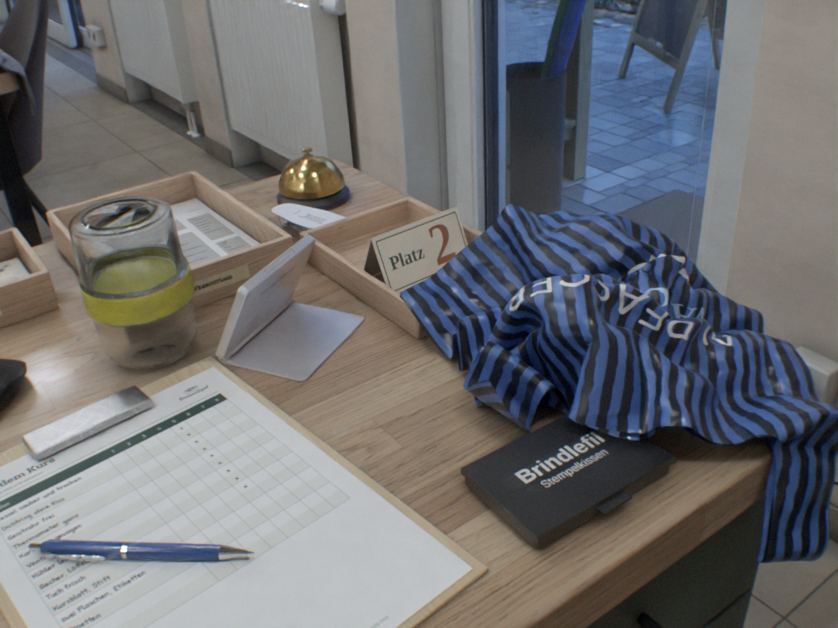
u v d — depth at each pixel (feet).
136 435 1.997
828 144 4.061
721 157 5.082
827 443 1.867
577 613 1.577
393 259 2.495
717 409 1.895
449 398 2.072
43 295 2.530
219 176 10.445
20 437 2.031
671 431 1.918
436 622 1.501
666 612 2.031
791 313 4.580
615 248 2.104
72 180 10.618
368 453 1.910
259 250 2.580
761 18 4.541
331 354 2.270
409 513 1.725
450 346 2.235
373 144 7.636
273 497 1.787
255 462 1.888
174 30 10.997
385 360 2.233
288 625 1.499
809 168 4.194
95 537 1.712
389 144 7.409
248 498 1.789
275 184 3.368
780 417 1.800
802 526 1.863
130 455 1.934
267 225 2.720
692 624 2.166
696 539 1.767
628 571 1.635
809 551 1.858
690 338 1.955
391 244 2.491
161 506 1.782
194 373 2.213
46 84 14.938
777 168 4.347
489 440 1.925
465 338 2.115
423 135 7.320
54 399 2.162
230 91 9.961
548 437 1.850
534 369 1.920
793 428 1.776
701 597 2.128
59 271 2.799
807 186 4.238
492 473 1.759
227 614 1.527
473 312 2.276
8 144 5.789
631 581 1.660
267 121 9.392
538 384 1.881
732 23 4.703
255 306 2.226
